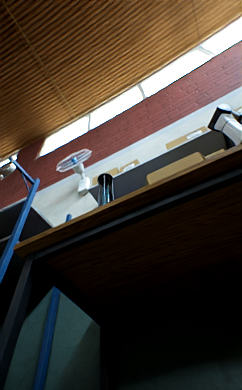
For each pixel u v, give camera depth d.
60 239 0.987
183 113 2.703
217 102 2.507
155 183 0.863
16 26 3.939
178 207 0.910
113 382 1.176
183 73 3.746
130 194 0.889
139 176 1.956
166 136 2.530
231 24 3.971
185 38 4.089
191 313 1.205
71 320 1.505
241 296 1.161
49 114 4.688
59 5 3.817
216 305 1.180
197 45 4.117
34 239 0.988
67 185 2.848
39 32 3.990
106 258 1.068
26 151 4.742
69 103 4.579
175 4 3.860
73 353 1.361
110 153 2.900
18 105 4.577
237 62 2.911
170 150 1.831
